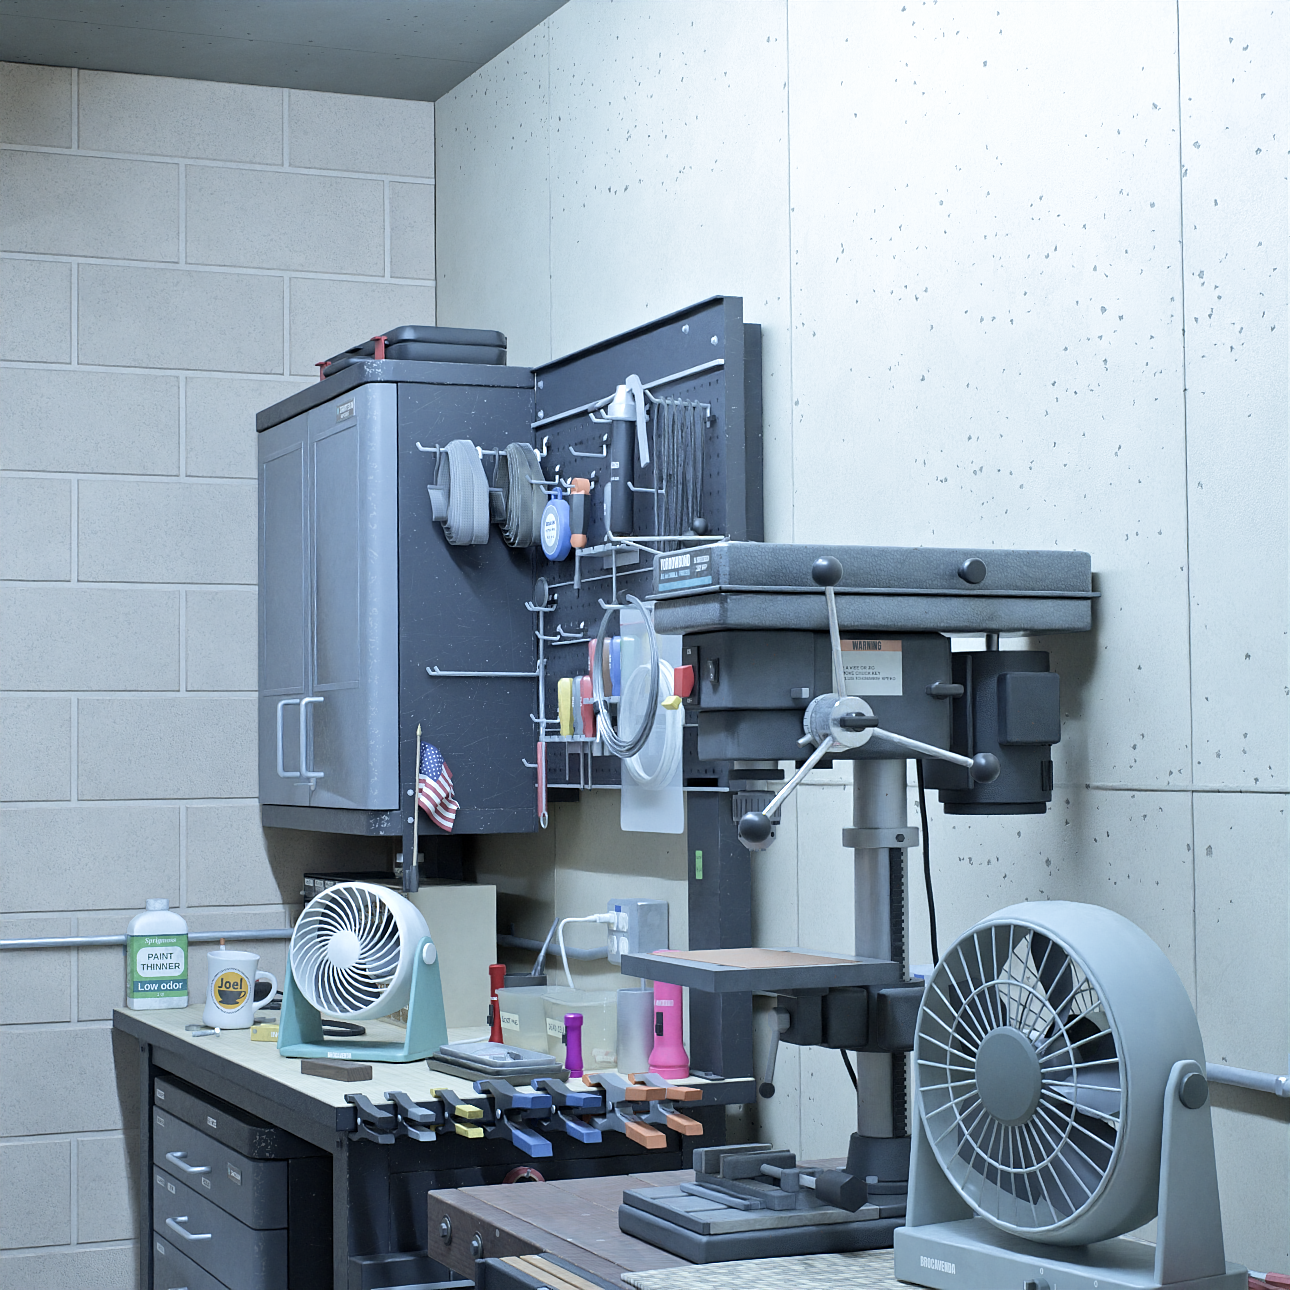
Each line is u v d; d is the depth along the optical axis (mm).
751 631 2730
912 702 2806
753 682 2727
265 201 4937
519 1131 3351
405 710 4206
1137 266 2819
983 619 2803
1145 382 2803
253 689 4885
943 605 2784
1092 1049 2489
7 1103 4671
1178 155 2747
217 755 4852
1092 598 2895
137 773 4791
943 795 2888
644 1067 3665
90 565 4774
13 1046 4680
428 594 4230
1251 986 2618
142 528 4816
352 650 4278
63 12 4450
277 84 4941
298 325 4952
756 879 3696
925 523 3250
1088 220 2910
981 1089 2404
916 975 3128
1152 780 2784
